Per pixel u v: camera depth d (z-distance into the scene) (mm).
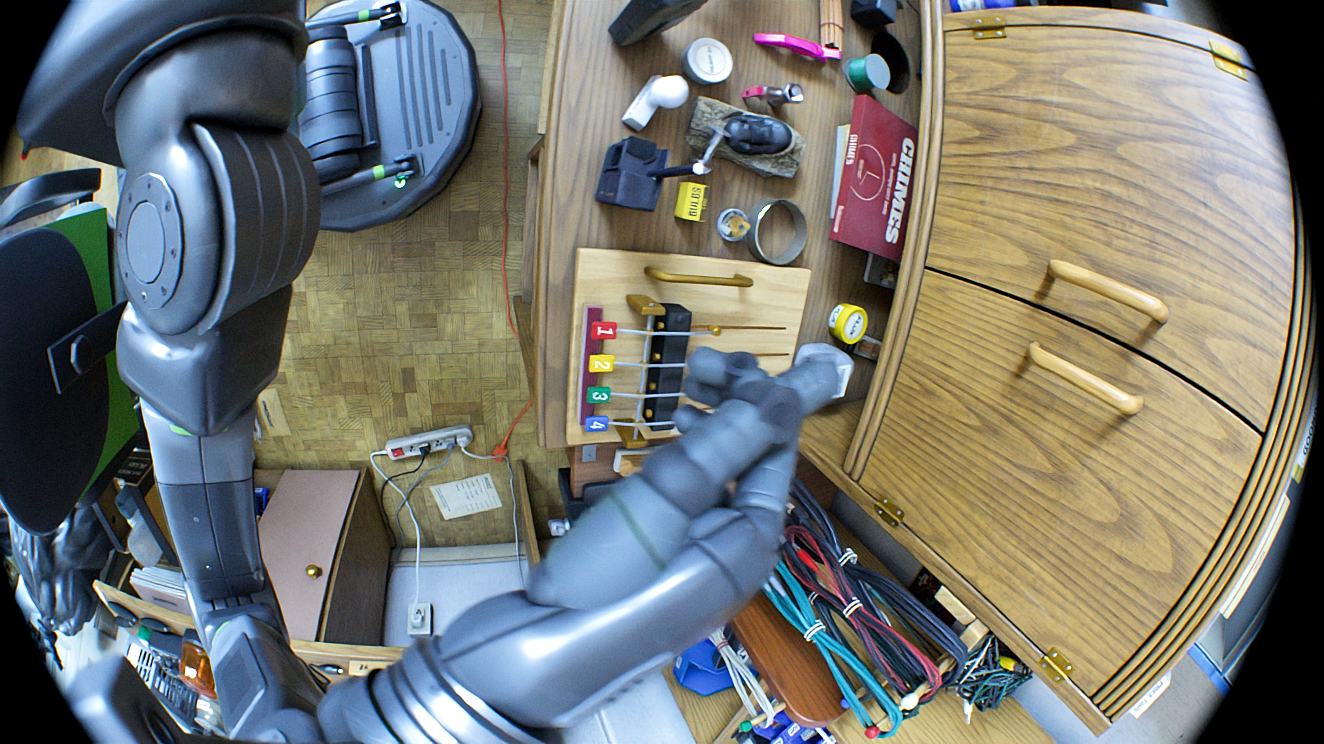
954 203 306
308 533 767
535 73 879
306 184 150
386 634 908
